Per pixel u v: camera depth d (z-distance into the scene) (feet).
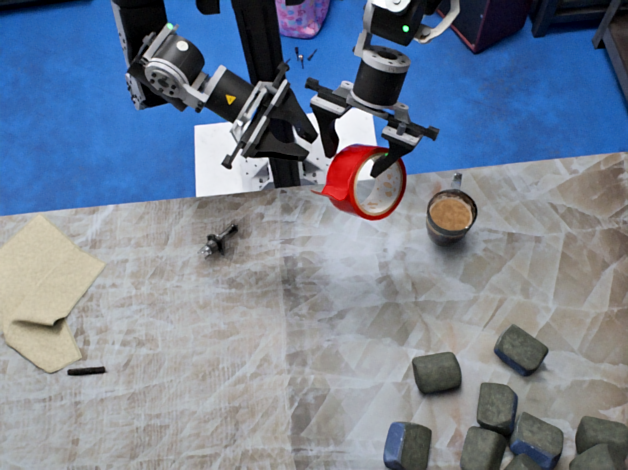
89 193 6.525
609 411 2.992
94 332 3.320
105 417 3.130
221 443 3.042
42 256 3.523
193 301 3.358
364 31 2.195
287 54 7.139
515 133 6.507
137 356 3.250
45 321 3.248
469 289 3.290
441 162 6.419
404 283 3.325
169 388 3.170
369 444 2.997
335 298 3.314
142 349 3.264
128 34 2.742
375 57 2.212
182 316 3.326
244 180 4.653
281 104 2.510
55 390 3.203
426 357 3.074
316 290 3.339
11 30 7.562
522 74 6.814
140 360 3.240
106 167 6.648
